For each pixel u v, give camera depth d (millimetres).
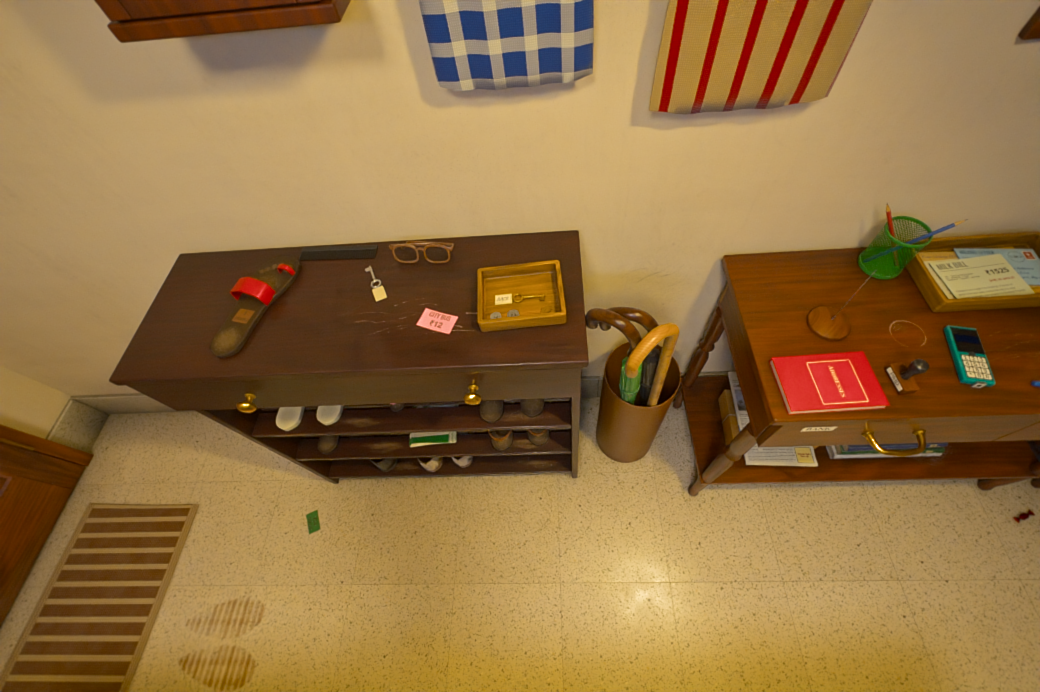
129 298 1124
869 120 720
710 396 1396
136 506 1544
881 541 1315
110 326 1234
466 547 1396
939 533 1314
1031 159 784
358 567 1390
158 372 798
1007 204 871
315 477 1554
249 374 781
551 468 1425
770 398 787
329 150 764
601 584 1314
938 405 757
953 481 1386
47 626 1366
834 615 1230
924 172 806
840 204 869
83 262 1007
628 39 617
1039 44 624
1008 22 600
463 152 768
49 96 682
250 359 797
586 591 1307
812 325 847
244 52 629
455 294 839
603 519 1408
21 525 1437
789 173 807
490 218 898
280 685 1246
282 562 1416
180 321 857
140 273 1041
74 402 1629
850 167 797
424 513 1461
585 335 769
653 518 1398
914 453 807
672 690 1173
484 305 811
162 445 1666
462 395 861
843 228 924
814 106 700
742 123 724
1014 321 828
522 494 1468
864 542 1317
